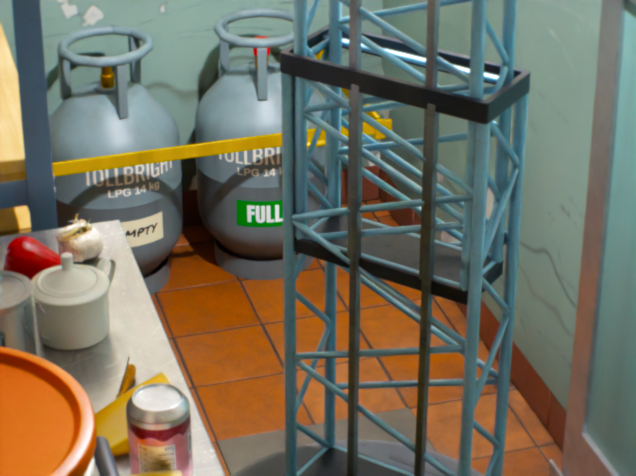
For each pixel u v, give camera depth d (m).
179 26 3.841
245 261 3.848
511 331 2.415
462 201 2.221
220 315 3.723
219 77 3.932
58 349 1.947
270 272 3.854
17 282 1.784
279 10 3.757
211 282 3.855
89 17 3.765
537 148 3.163
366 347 3.602
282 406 3.402
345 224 2.455
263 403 3.412
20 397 1.403
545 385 3.290
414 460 2.724
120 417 1.774
